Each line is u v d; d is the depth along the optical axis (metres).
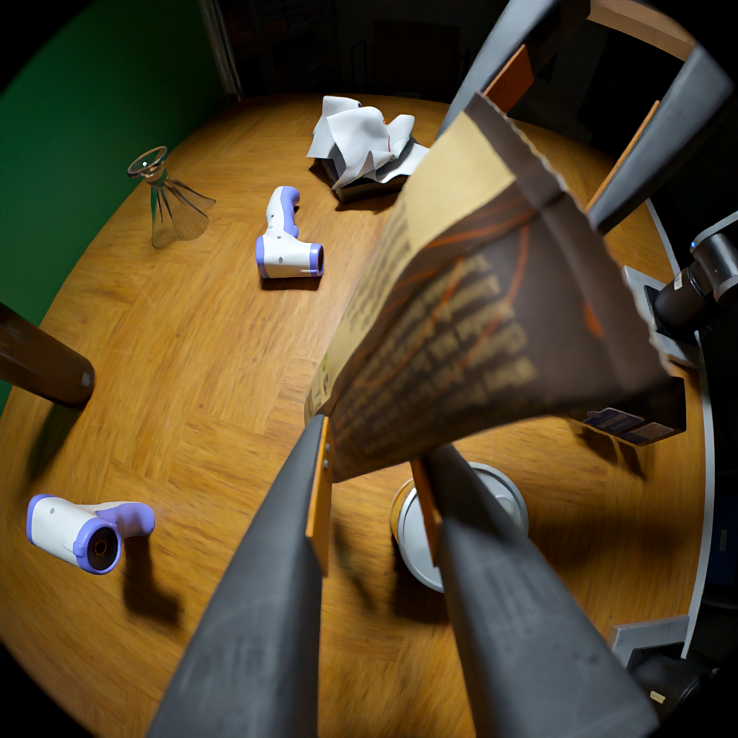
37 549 0.226
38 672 0.142
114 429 0.296
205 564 0.244
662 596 0.204
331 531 0.261
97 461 0.280
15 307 0.303
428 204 0.050
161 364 0.327
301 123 0.539
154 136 0.472
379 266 0.069
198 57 0.453
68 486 0.265
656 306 0.321
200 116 0.568
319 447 0.088
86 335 0.348
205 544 0.252
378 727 0.176
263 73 0.857
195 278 0.375
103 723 0.134
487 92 0.070
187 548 0.249
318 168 0.460
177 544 0.250
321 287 0.361
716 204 1.137
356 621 0.227
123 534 0.206
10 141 0.187
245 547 0.053
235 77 0.570
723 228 0.195
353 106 0.363
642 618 0.198
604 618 0.207
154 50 0.339
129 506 0.232
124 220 0.445
